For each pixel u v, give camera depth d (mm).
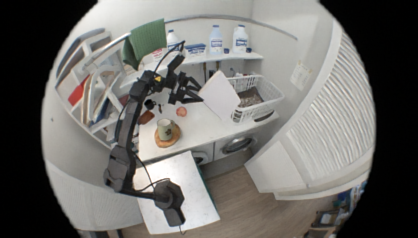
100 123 610
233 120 838
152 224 393
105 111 616
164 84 306
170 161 639
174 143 719
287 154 632
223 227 993
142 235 793
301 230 621
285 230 761
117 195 780
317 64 311
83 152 579
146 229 886
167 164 628
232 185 1346
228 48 870
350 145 129
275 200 1132
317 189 461
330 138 269
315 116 347
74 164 367
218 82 362
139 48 253
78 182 278
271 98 850
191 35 674
